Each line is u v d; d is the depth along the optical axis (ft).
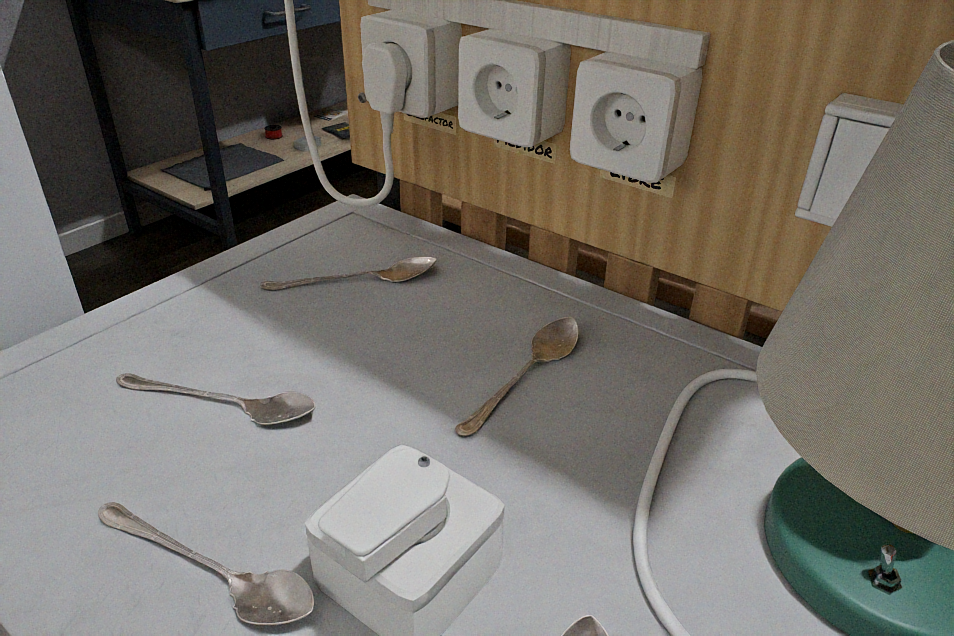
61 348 1.684
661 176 1.587
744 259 1.692
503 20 1.755
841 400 0.923
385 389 1.585
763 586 1.191
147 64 7.281
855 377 0.904
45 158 6.819
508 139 1.772
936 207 0.805
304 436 1.458
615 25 1.591
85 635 1.094
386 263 2.039
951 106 0.795
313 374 1.622
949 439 0.828
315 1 6.291
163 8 5.725
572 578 1.196
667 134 1.523
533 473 1.388
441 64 1.872
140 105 7.373
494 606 1.150
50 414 1.496
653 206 1.775
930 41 1.294
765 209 1.609
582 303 1.890
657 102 1.500
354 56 2.161
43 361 1.641
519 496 1.340
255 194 8.578
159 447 1.424
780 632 1.123
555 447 1.447
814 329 0.976
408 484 1.076
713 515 1.312
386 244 2.131
